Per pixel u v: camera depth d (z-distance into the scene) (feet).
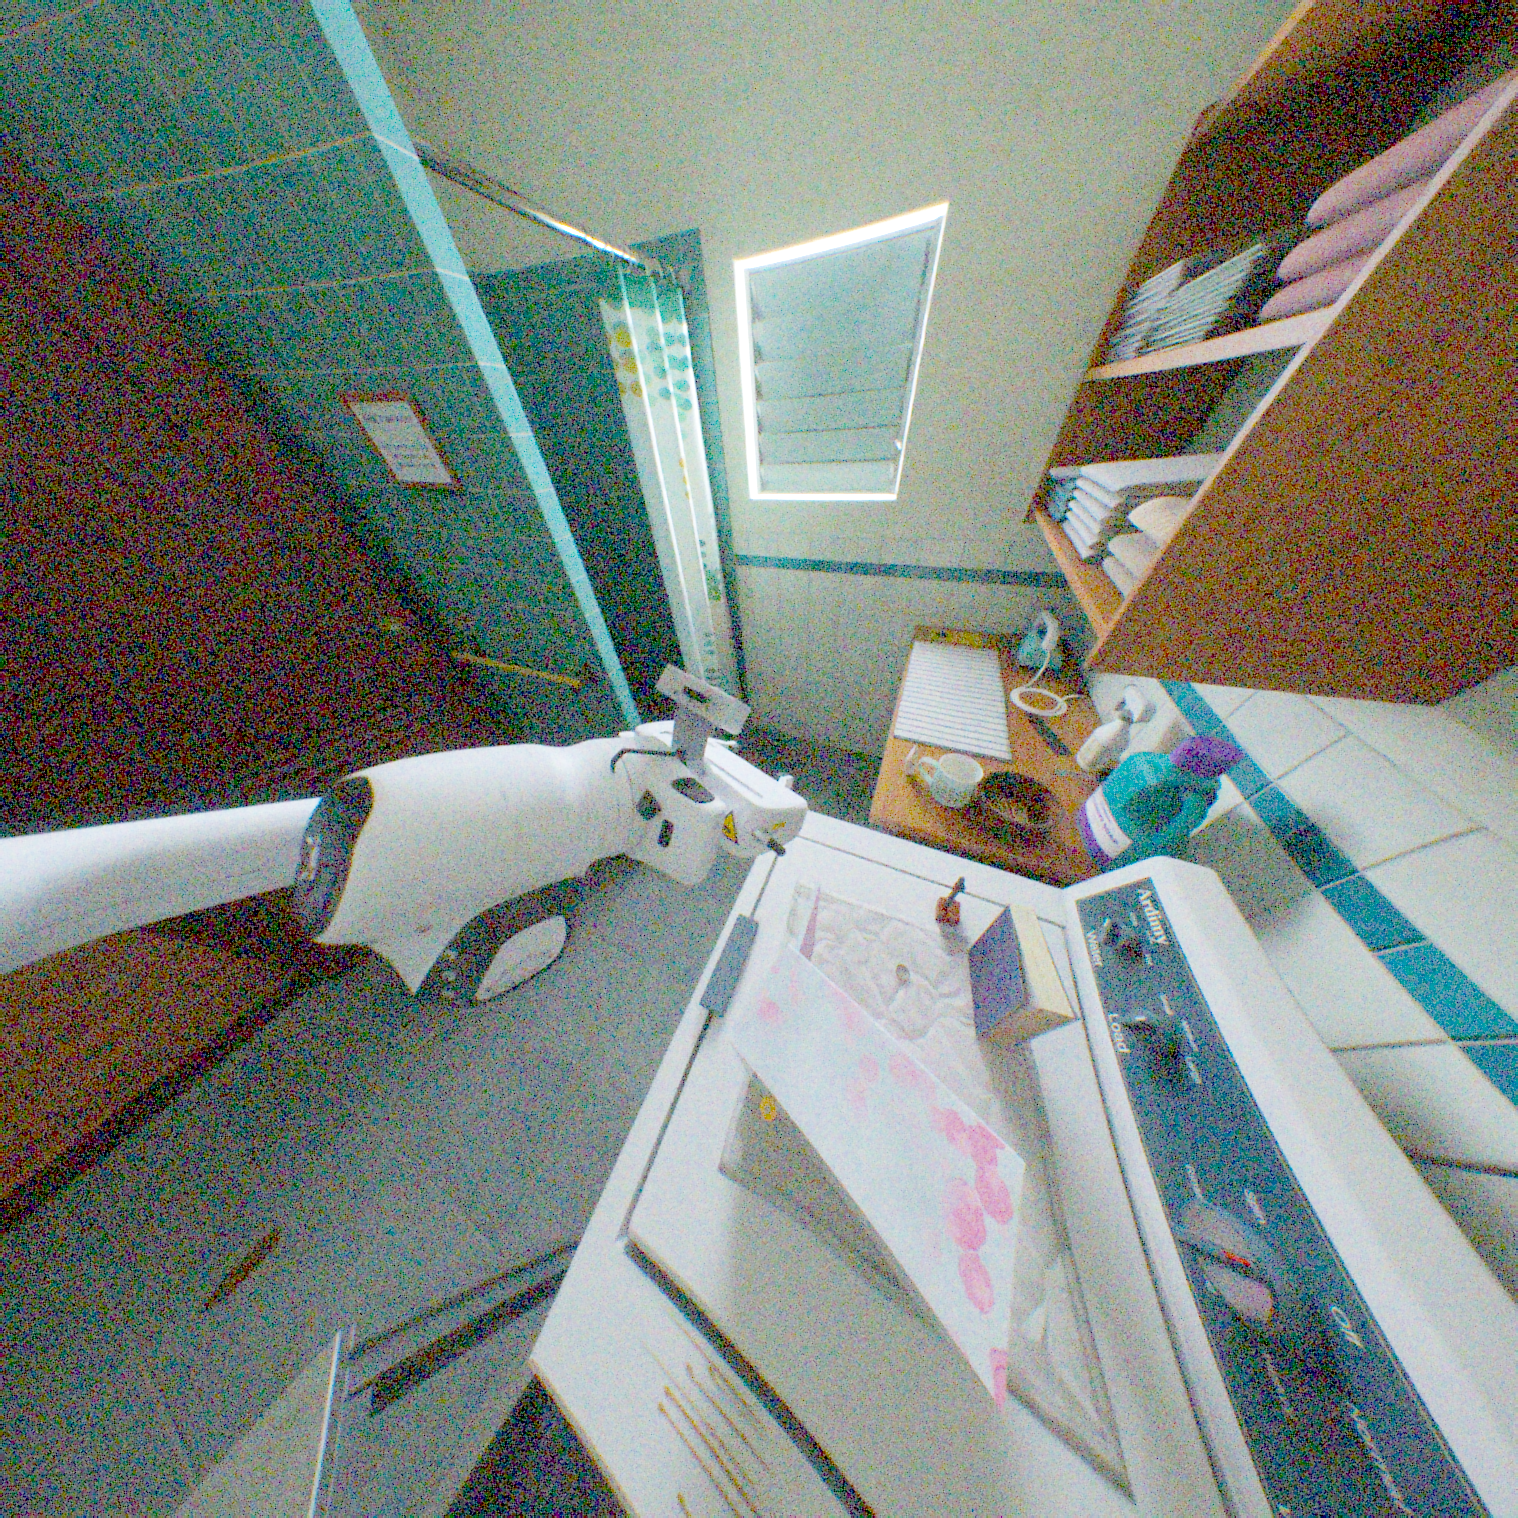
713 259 3.912
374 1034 4.368
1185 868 1.742
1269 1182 1.199
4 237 2.532
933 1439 1.145
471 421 2.642
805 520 5.038
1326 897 1.672
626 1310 1.294
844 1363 1.206
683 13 3.279
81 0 2.190
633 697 8.832
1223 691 2.330
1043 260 3.188
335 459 3.443
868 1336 1.230
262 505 3.238
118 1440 3.048
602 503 6.105
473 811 0.593
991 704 3.728
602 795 0.763
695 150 3.588
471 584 3.813
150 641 3.116
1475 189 1.031
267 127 2.132
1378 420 1.211
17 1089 4.455
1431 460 1.229
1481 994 1.333
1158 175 2.880
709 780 0.996
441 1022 4.389
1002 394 3.664
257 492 3.206
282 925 4.224
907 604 5.176
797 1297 1.274
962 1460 1.131
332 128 2.009
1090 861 2.447
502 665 4.095
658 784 0.822
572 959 4.762
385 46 4.090
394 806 0.547
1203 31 2.650
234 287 2.778
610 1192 1.454
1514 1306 1.035
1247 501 1.365
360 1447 1.279
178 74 2.179
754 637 6.572
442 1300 1.605
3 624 2.790
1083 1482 1.122
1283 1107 1.222
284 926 4.239
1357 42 2.250
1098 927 1.894
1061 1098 1.558
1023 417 3.701
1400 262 1.087
